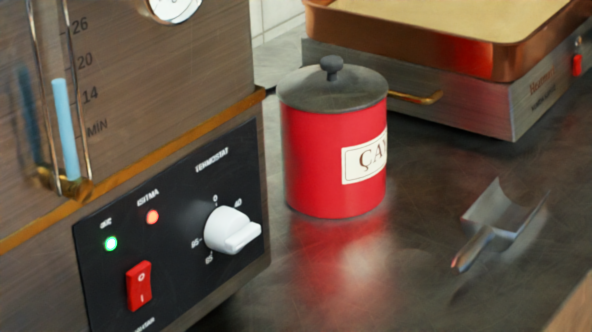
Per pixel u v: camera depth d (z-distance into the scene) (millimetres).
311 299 944
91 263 745
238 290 960
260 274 982
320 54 1274
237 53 823
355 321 912
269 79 1380
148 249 795
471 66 1149
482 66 1140
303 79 1047
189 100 790
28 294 703
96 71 700
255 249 918
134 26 718
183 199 814
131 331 805
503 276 963
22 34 637
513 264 980
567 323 1018
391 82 1229
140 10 713
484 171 1140
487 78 1144
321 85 1032
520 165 1149
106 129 724
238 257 900
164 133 777
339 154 1023
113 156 737
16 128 655
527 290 942
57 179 670
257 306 937
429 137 1216
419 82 1205
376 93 1023
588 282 967
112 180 741
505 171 1139
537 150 1179
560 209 1064
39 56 629
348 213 1059
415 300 936
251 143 869
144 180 772
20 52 640
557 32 1209
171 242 816
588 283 968
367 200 1063
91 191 688
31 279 702
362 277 971
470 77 1162
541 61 1202
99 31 692
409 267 983
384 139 1056
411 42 1182
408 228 1043
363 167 1040
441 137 1215
